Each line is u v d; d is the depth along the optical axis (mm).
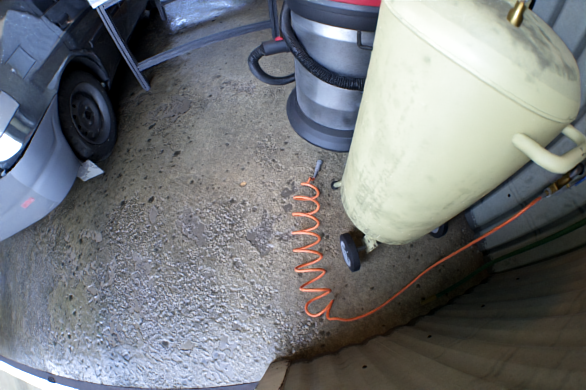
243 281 935
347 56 656
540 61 149
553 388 104
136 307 881
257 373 779
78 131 893
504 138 237
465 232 969
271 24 1352
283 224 1027
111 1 796
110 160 1221
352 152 615
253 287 924
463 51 193
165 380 748
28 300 832
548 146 483
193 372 773
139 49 1754
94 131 1063
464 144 283
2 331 670
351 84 710
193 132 1253
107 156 1159
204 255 981
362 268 938
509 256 680
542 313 291
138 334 830
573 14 204
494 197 783
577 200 393
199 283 933
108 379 713
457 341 422
